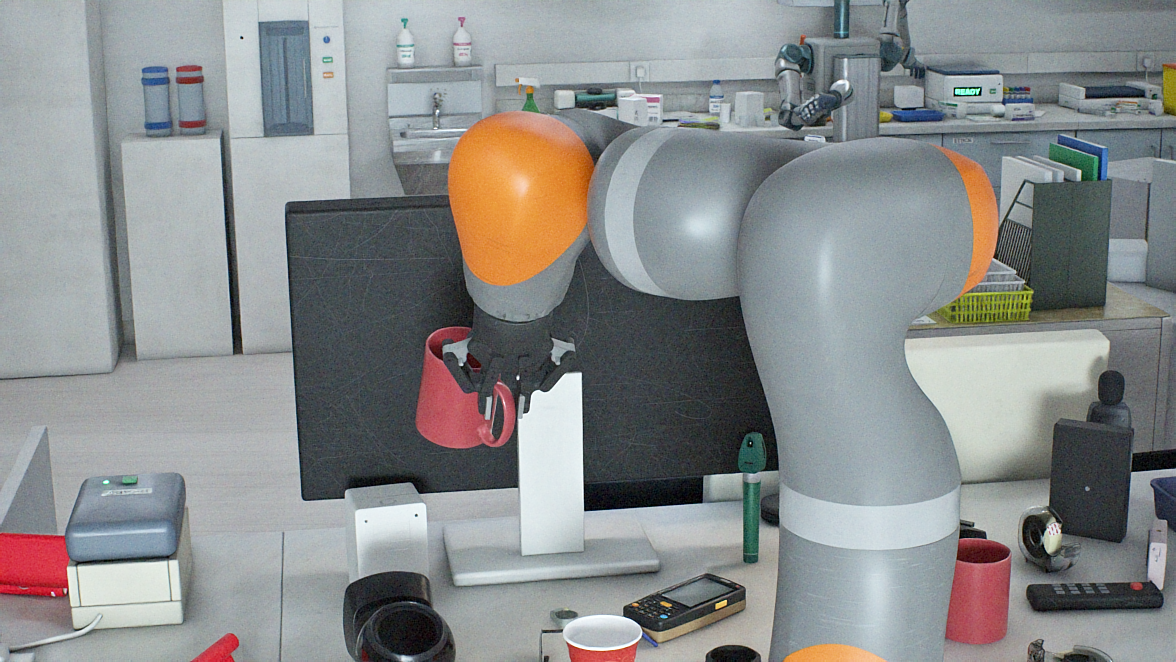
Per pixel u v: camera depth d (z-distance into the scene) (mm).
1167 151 7406
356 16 7301
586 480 2210
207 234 7130
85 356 6982
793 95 6621
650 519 2368
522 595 2120
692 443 2216
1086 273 4088
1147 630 1991
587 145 1533
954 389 2442
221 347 7257
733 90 7645
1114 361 4035
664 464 2220
